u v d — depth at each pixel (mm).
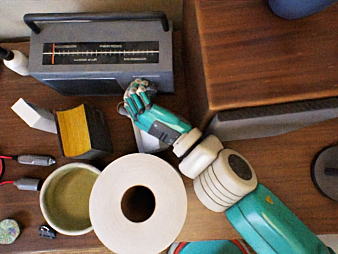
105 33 461
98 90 545
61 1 523
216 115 281
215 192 307
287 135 569
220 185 301
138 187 468
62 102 598
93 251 1295
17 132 589
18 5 528
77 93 566
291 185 551
